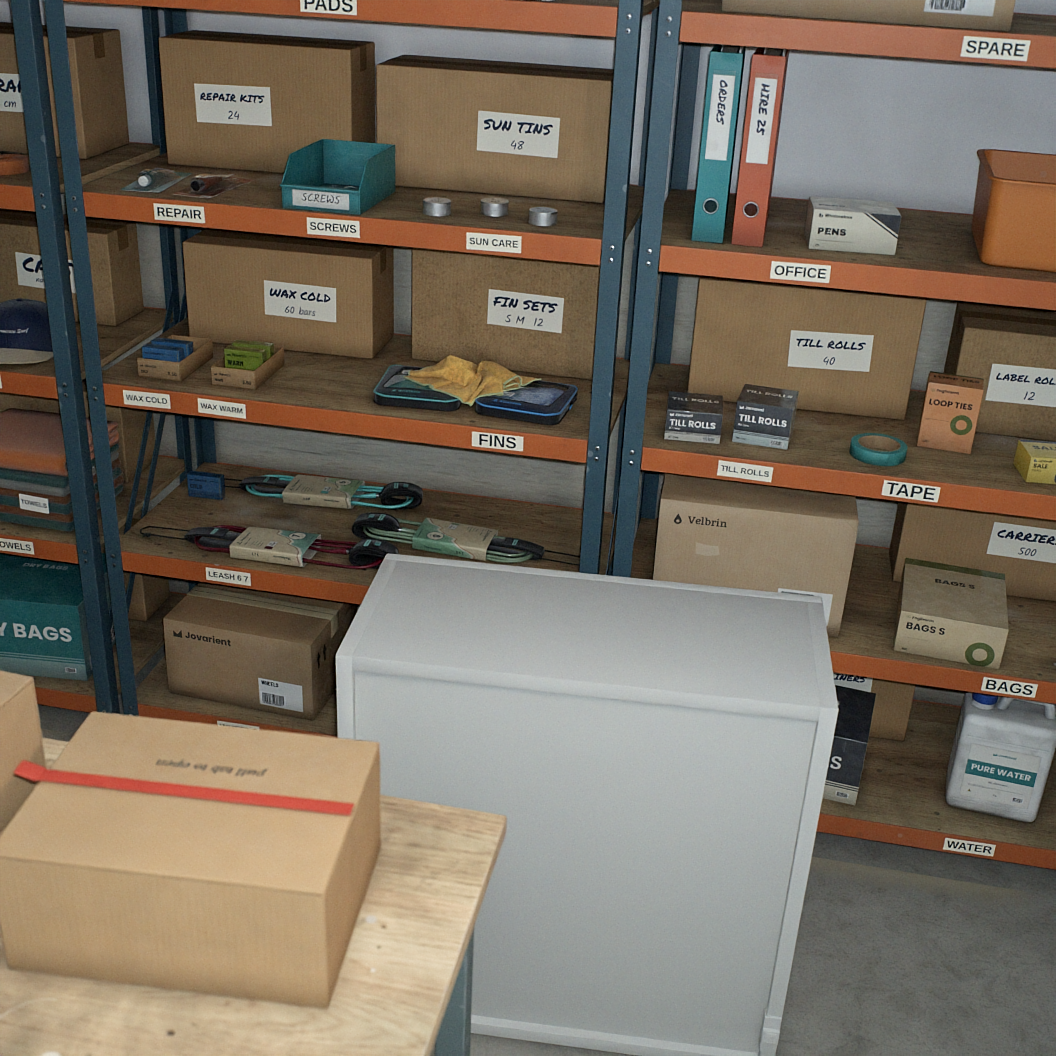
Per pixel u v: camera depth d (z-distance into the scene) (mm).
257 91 2594
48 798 1355
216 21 2754
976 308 2612
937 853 2803
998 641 2475
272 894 1256
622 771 2037
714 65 2165
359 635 2043
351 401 2573
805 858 2043
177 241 2989
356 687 2032
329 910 1281
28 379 2630
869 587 2777
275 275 2758
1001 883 2725
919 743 2944
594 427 2428
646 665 2001
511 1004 2288
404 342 2916
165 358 2629
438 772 2084
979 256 2264
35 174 2435
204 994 1327
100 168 2631
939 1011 2400
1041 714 2646
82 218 2454
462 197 2533
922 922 2610
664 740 2001
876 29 2039
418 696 2024
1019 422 2544
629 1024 2272
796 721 1955
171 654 2939
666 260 2265
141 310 3028
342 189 2341
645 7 2191
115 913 1291
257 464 3203
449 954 1393
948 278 2181
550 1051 2279
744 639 2084
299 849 1302
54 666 3009
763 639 2087
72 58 2613
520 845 2128
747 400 2442
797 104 2593
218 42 2567
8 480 2820
